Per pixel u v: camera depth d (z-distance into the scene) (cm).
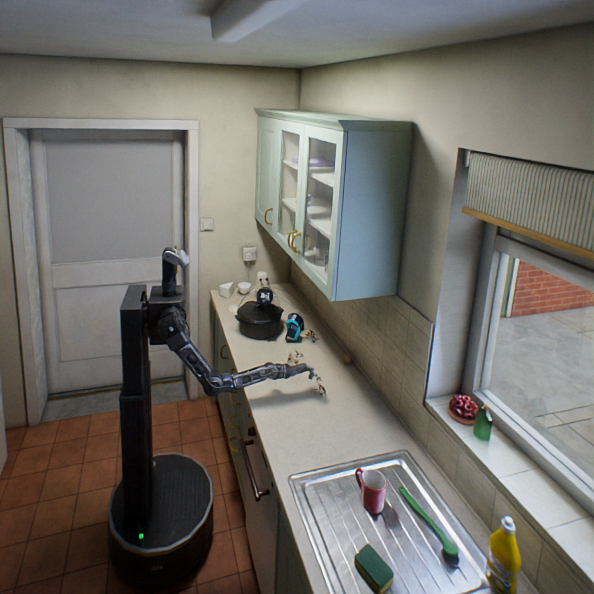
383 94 184.8
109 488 233.4
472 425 146.4
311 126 185.4
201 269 288.6
